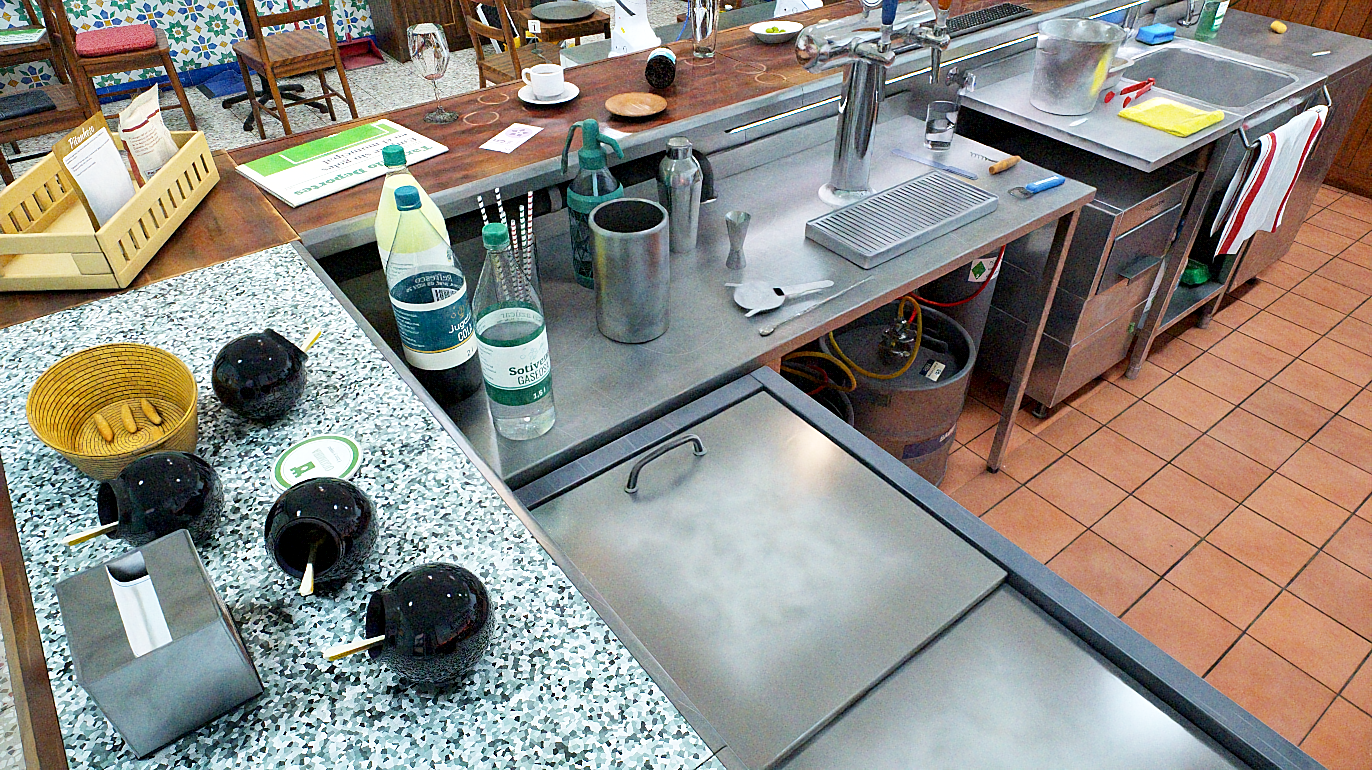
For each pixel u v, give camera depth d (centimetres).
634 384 132.1
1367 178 367.3
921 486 117.8
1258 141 221.5
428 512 85.1
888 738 91.7
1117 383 270.0
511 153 152.0
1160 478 237.1
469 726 67.4
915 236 162.6
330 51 386.1
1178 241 242.6
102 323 110.7
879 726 92.8
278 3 483.2
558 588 77.8
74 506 85.7
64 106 331.7
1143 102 221.7
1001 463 237.8
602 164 141.6
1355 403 262.3
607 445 124.3
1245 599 205.3
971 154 198.6
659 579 106.1
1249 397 264.8
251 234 129.1
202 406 97.8
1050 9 222.3
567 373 134.2
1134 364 268.6
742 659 97.3
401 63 505.6
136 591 67.7
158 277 119.5
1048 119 215.0
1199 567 212.9
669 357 137.5
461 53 519.9
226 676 66.4
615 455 122.6
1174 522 224.7
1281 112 235.0
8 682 188.0
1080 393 266.1
